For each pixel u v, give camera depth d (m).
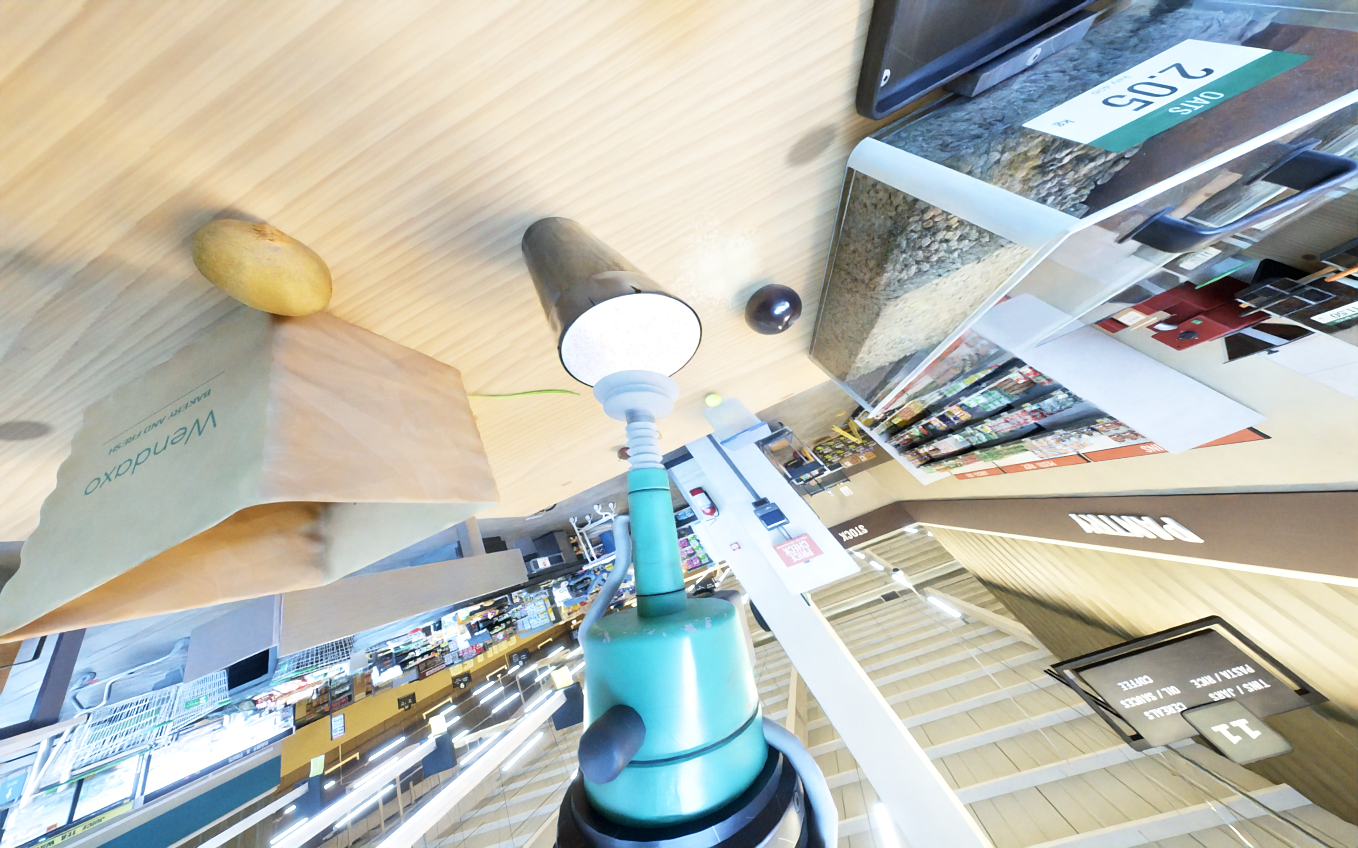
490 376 0.310
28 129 0.111
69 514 0.158
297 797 3.751
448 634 3.029
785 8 0.154
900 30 0.177
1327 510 1.646
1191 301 1.402
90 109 0.112
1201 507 2.129
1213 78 0.167
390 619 0.341
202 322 0.182
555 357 0.320
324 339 0.188
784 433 3.848
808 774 0.074
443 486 0.189
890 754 2.185
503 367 0.305
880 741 2.221
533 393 0.354
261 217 0.152
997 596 6.291
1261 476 1.793
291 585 0.225
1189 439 1.670
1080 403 2.305
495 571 0.487
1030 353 2.024
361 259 0.183
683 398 0.528
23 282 0.143
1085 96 0.184
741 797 0.066
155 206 0.137
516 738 2.808
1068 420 2.469
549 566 3.967
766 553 2.051
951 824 2.002
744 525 2.150
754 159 0.215
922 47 0.189
